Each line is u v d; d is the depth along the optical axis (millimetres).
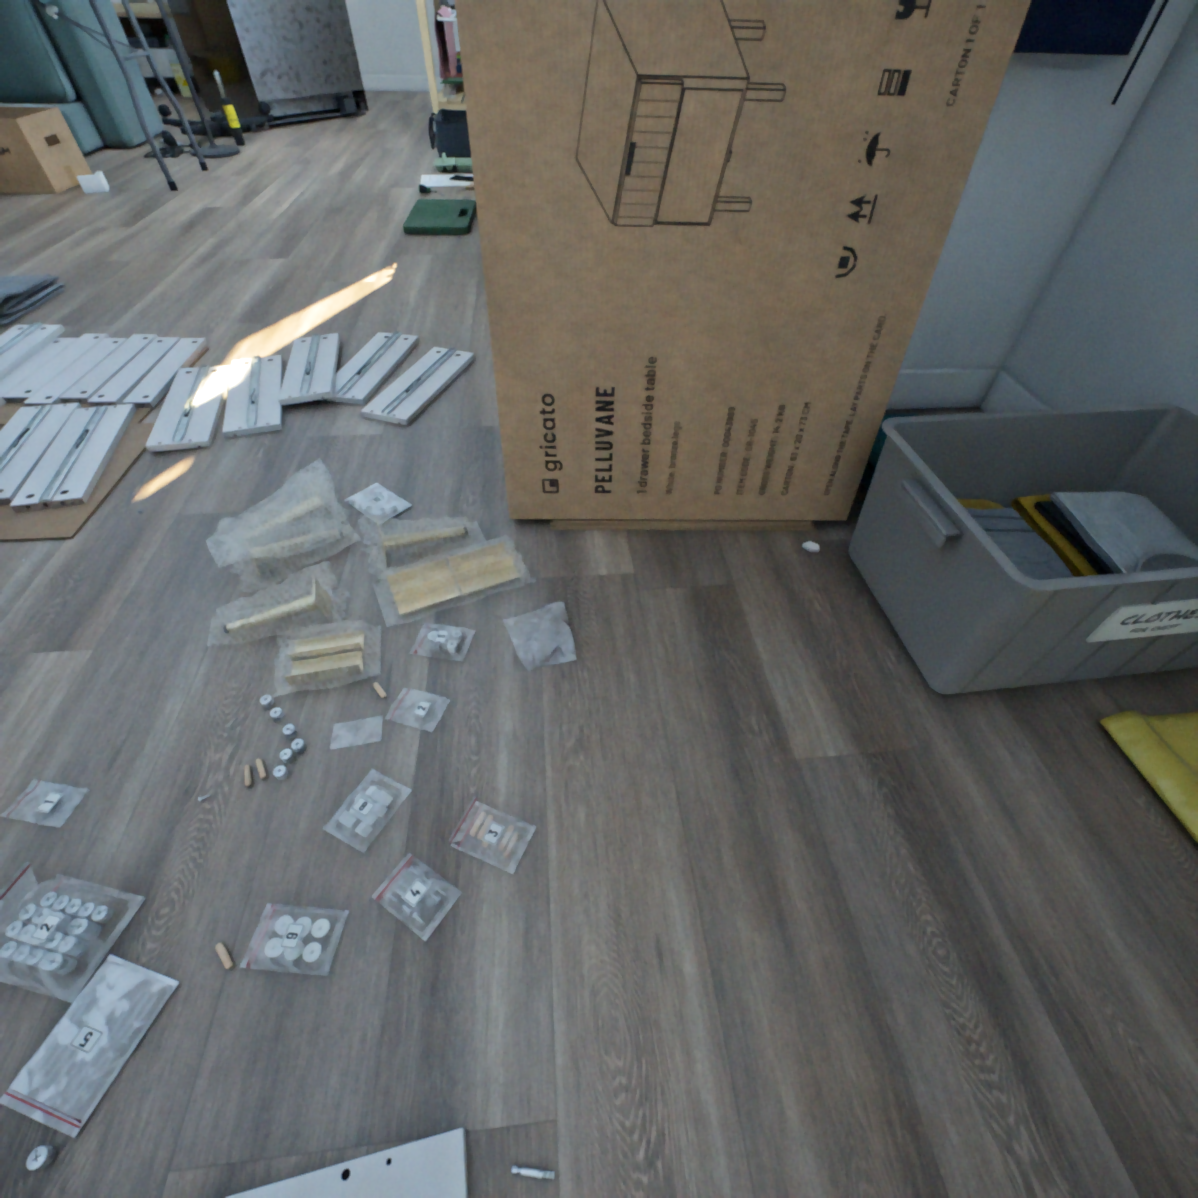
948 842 708
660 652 896
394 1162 497
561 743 787
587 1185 501
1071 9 891
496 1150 515
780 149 720
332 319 1697
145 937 620
